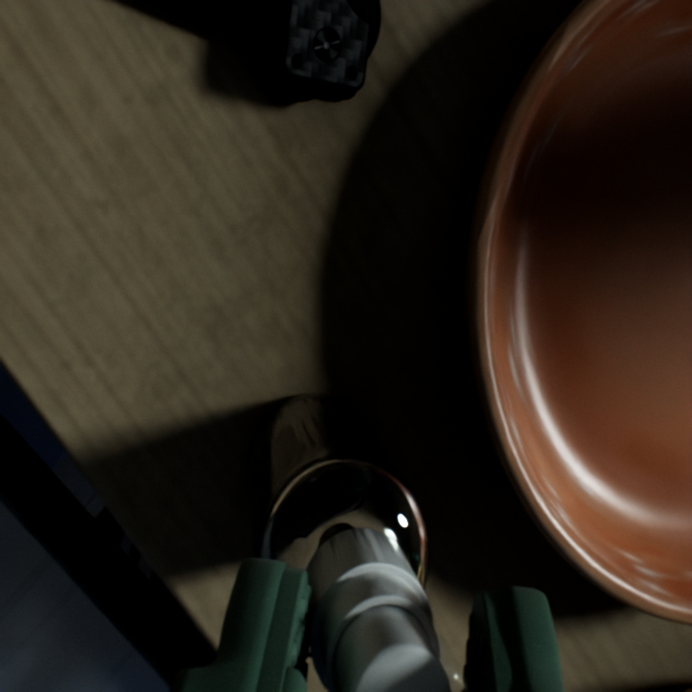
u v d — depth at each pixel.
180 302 0.218
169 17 0.211
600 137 0.225
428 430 0.232
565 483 0.227
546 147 0.221
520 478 0.207
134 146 0.212
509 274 0.221
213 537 0.224
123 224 0.213
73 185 0.211
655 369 0.232
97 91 0.210
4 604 0.245
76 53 0.208
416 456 0.232
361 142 0.222
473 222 0.205
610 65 0.222
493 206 0.201
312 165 0.220
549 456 0.226
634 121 0.226
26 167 0.208
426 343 0.230
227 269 0.219
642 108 0.226
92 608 0.250
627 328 0.229
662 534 0.235
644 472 0.236
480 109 0.227
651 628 0.249
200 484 0.222
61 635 0.249
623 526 0.232
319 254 0.223
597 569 0.213
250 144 0.217
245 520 0.225
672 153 0.227
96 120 0.210
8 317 0.211
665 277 0.229
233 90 0.215
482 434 0.235
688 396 0.234
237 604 0.113
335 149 0.221
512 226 0.220
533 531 0.240
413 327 0.229
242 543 0.226
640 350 0.230
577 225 0.225
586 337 0.228
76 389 0.215
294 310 0.223
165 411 0.219
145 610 0.279
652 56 0.226
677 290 0.230
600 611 0.246
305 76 0.203
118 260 0.214
